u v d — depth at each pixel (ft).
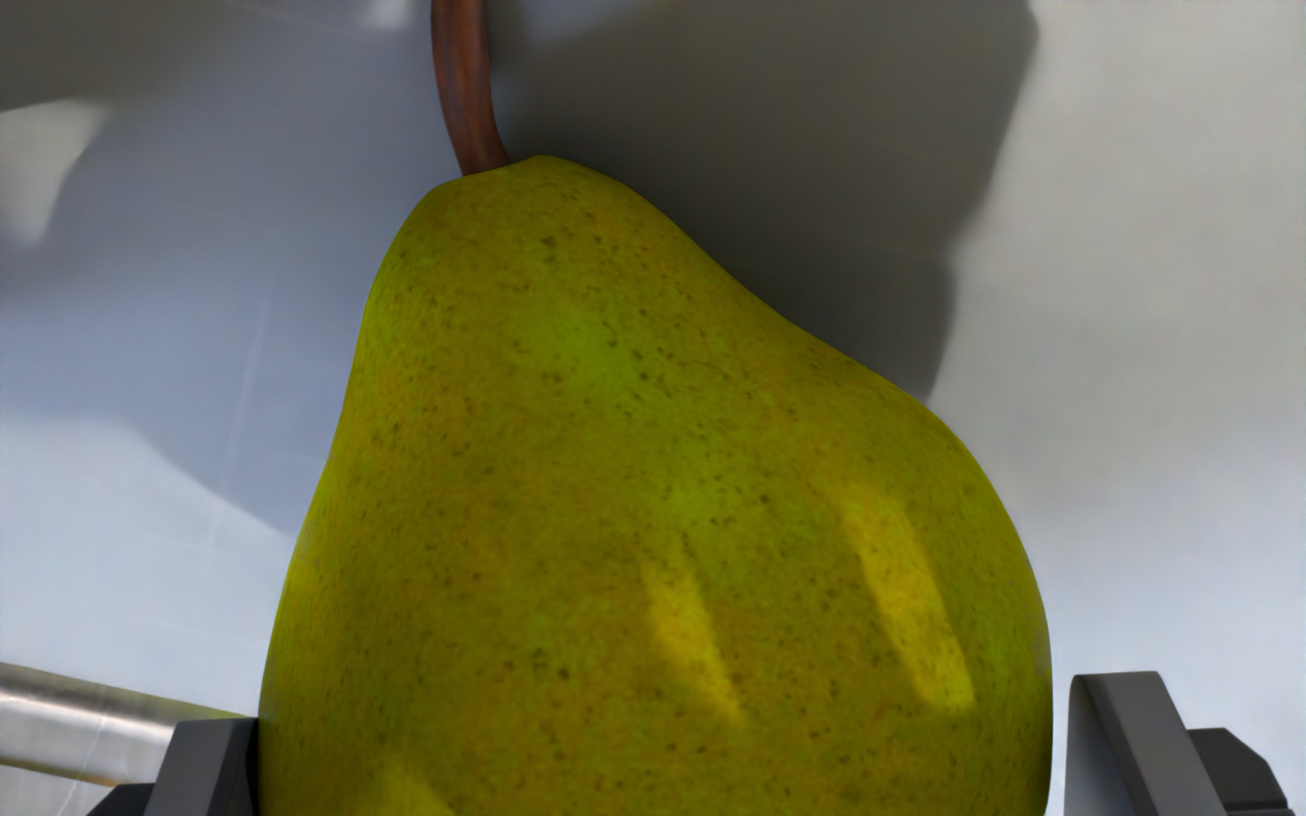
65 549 0.705
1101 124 0.553
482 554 0.468
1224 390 0.624
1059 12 0.528
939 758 0.466
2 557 0.709
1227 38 0.531
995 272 0.593
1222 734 0.527
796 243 0.589
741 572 0.458
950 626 0.477
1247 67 0.538
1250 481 0.652
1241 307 0.599
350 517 0.504
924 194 0.574
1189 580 0.689
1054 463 0.651
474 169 0.539
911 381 0.627
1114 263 0.589
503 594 0.461
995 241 0.585
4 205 0.593
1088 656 0.721
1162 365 0.617
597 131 0.563
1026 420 0.637
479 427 0.486
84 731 0.762
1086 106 0.549
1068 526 0.672
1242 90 0.543
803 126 0.558
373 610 0.481
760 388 0.495
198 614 0.728
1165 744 0.502
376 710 0.470
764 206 0.580
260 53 0.549
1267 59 0.536
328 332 0.624
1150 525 0.670
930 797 0.465
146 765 0.775
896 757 0.459
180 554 0.704
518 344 0.493
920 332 0.612
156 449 0.666
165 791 0.505
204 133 0.570
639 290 0.504
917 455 0.502
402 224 0.591
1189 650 0.716
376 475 0.501
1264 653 0.715
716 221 0.584
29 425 0.660
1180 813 0.475
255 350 0.631
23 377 0.644
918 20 0.532
